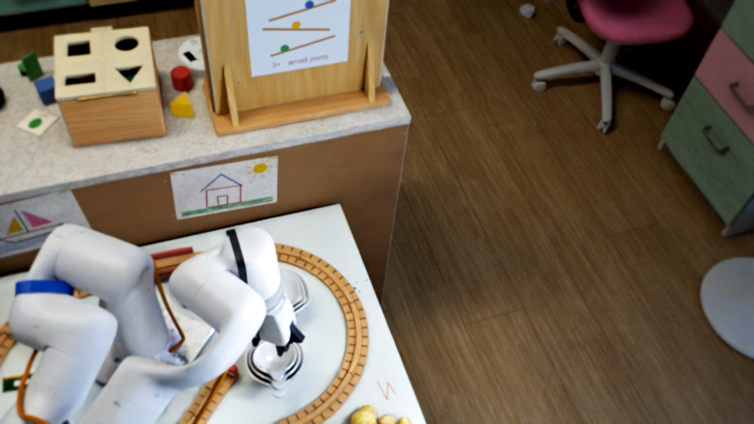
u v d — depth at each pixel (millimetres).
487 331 2141
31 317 1108
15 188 1325
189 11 2892
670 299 2260
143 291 1165
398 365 1418
